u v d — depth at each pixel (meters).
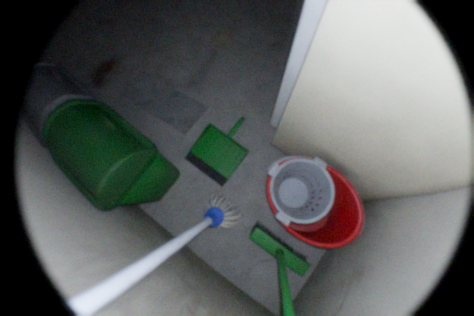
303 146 0.799
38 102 0.542
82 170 0.498
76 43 1.212
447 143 0.351
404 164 0.494
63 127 0.517
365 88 0.392
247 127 1.045
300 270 0.771
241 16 1.251
